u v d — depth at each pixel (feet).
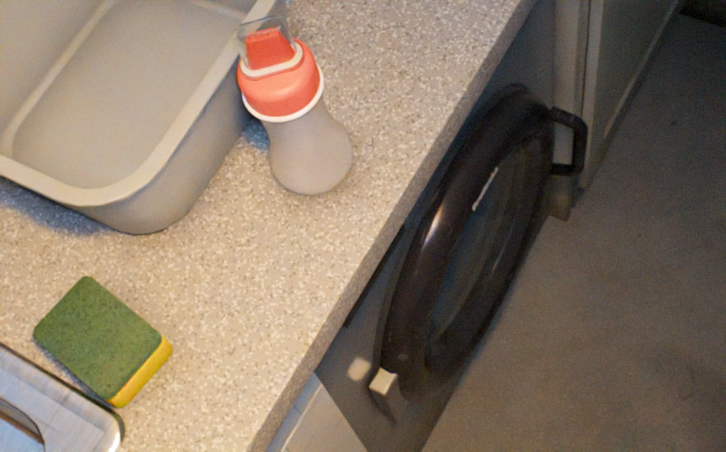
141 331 2.365
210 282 2.519
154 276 2.556
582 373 5.264
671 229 5.584
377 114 2.688
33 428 2.754
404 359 3.644
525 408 5.223
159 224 2.559
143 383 2.393
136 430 2.355
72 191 2.268
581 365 5.286
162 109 2.802
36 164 2.782
